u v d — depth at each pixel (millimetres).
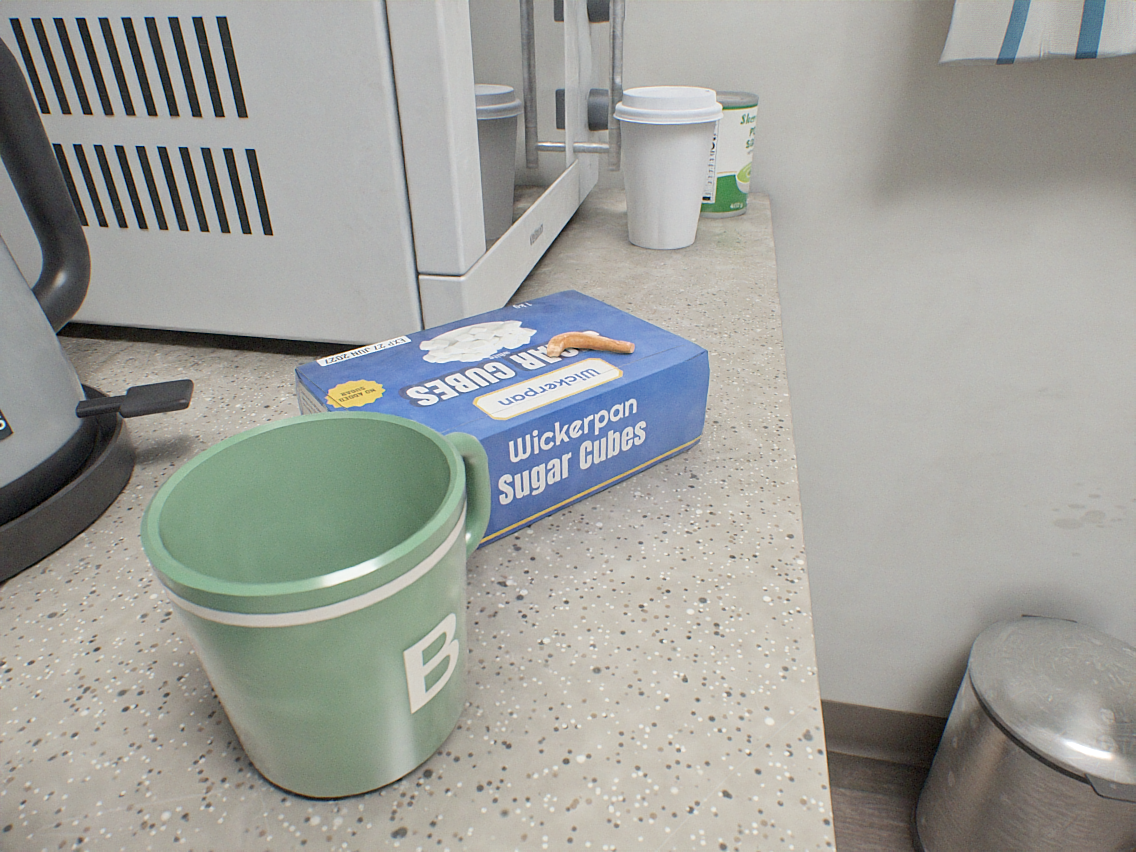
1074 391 884
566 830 210
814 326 909
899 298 872
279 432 233
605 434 334
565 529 326
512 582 298
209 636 181
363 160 405
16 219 470
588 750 232
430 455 228
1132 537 962
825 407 959
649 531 324
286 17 376
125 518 337
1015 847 926
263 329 473
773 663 261
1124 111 737
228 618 173
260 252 446
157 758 232
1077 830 869
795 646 267
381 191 411
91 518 332
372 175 408
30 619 284
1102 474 928
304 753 203
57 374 333
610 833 209
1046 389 890
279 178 420
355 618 179
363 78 383
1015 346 872
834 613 1123
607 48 804
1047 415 905
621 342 354
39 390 318
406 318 448
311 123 400
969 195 803
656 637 272
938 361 899
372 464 244
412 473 239
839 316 897
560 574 301
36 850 207
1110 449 910
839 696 1205
